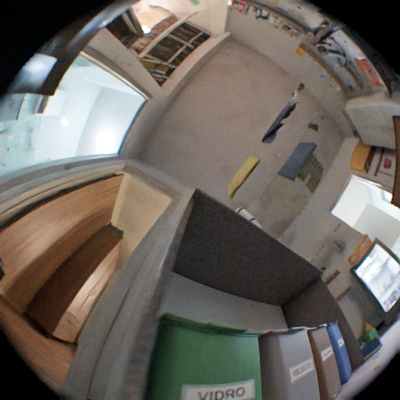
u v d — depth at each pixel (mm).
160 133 2043
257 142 2076
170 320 186
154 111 1593
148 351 83
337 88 797
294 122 1845
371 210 1311
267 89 1621
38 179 445
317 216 2085
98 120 1822
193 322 196
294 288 835
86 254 1320
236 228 618
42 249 556
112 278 3027
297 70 1141
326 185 2111
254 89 1651
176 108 1858
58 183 634
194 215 596
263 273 744
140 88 954
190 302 629
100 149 2097
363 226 1419
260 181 2357
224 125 1983
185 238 646
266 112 1830
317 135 1880
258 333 230
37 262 484
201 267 722
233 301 785
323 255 1602
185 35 958
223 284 783
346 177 1633
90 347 178
